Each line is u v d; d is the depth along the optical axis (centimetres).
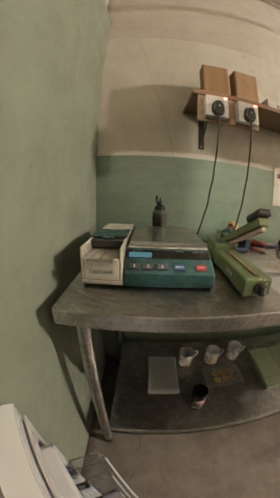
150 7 59.0
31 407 29.9
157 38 68.0
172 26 64.7
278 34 56.4
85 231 76.5
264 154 85.1
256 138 83.0
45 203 43.0
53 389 42.4
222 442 60.4
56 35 26.5
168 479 43.8
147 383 82.7
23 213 34.1
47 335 43.7
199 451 57.6
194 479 42.2
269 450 47.1
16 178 30.4
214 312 38.2
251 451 50.4
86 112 61.9
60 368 49.1
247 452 50.6
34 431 18.1
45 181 41.7
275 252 81.7
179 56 71.6
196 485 38.7
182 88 77.8
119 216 96.8
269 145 83.5
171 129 84.5
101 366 104.5
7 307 29.0
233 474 40.3
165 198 93.8
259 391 70.1
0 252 27.7
